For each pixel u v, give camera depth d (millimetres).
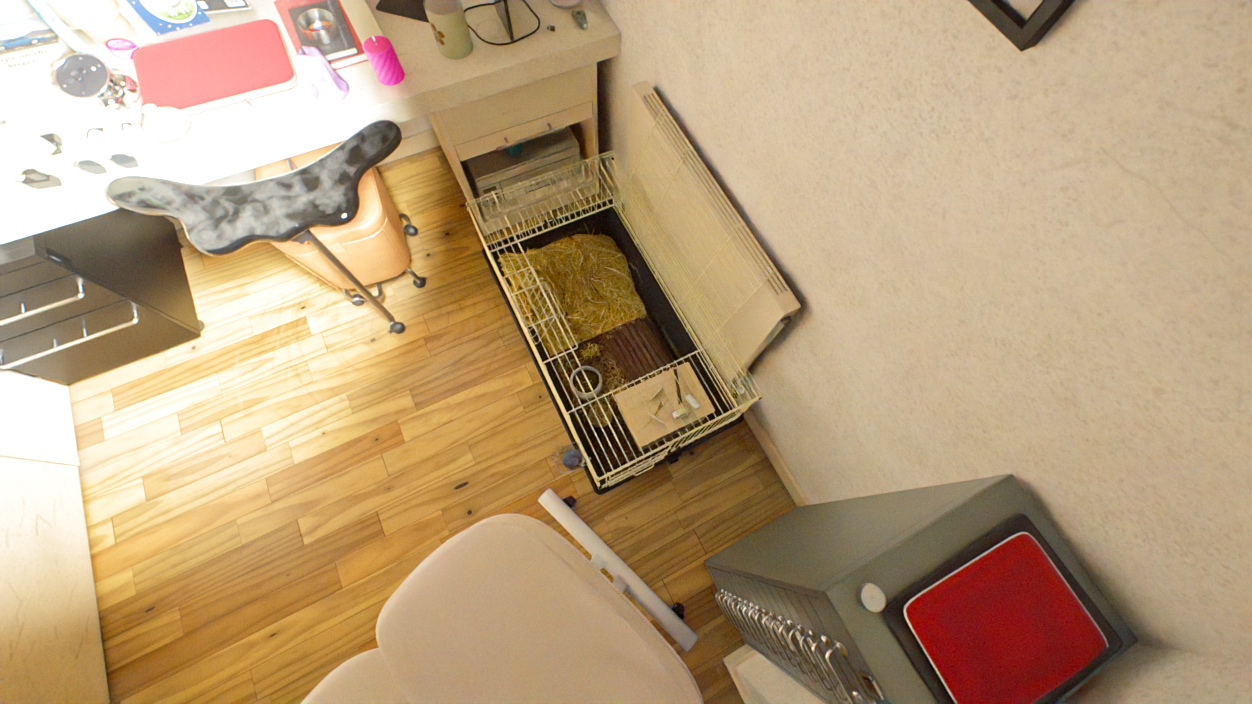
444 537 1599
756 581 1072
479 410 1755
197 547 1546
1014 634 679
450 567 803
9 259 1223
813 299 1121
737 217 1211
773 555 1136
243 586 1516
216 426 1680
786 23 851
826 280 1049
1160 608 689
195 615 1481
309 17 1288
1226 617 617
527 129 1633
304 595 1517
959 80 632
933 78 661
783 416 1527
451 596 793
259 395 1727
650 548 1626
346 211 1143
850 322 1036
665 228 1560
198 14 1314
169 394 1709
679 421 1601
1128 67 484
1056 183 582
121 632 1455
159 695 1407
